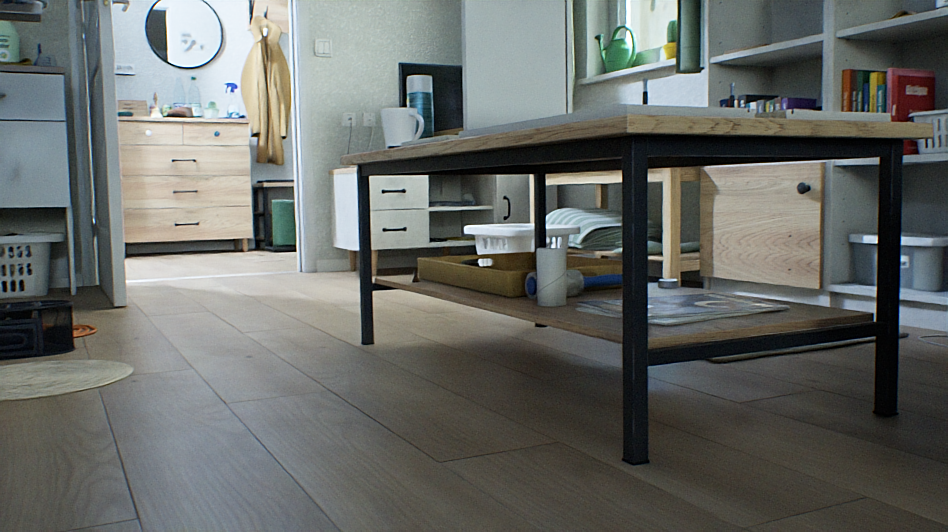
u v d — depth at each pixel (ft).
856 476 3.571
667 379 5.445
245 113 19.594
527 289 5.345
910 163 7.680
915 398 4.851
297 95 13.172
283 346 6.887
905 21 7.158
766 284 8.745
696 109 3.806
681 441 4.109
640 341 3.731
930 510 3.185
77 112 11.735
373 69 13.624
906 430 4.226
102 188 10.366
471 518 3.188
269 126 19.497
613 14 12.974
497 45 5.046
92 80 11.309
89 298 10.436
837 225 7.953
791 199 8.232
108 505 3.392
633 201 3.667
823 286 8.025
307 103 13.142
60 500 3.458
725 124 3.737
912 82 7.434
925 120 7.418
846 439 4.093
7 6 7.182
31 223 11.614
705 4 9.227
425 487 3.532
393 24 13.724
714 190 9.165
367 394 5.188
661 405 4.798
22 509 3.365
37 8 7.281
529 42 5.140
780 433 4.212
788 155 4.067
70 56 11.652
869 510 3.196
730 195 8.956
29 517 3.279
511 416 4.621
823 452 3.900
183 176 17.811
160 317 8.681
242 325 8.039
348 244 12.688
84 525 3.188
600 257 12.510
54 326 6.683
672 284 5.714
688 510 3.231
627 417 3.780
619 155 3.753
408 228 12.579
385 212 12.403
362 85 13.560
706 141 3.839
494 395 5.104
